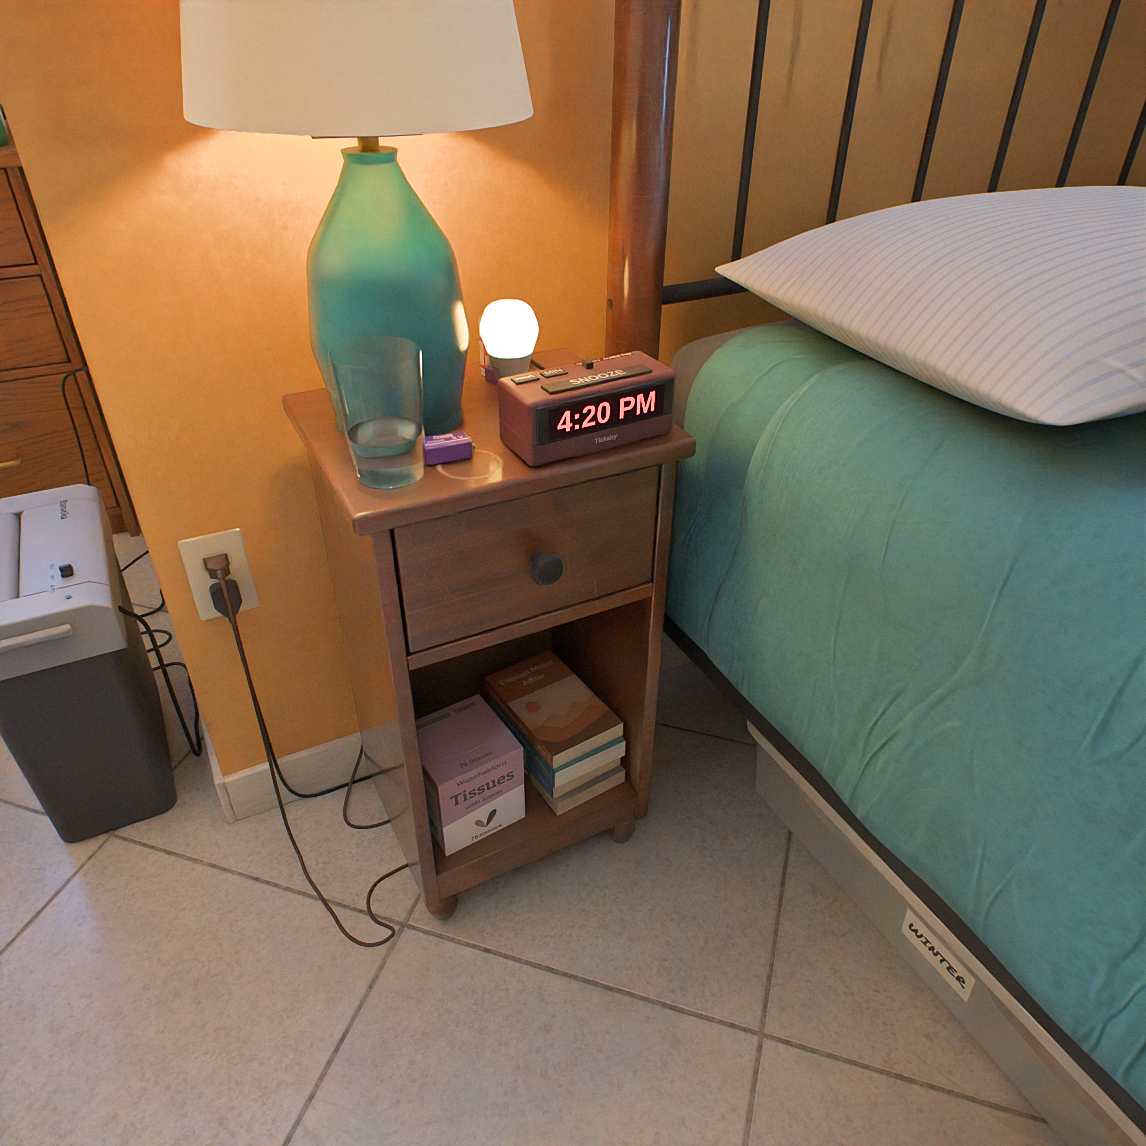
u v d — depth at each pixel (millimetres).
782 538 821
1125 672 560
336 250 727
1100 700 575
